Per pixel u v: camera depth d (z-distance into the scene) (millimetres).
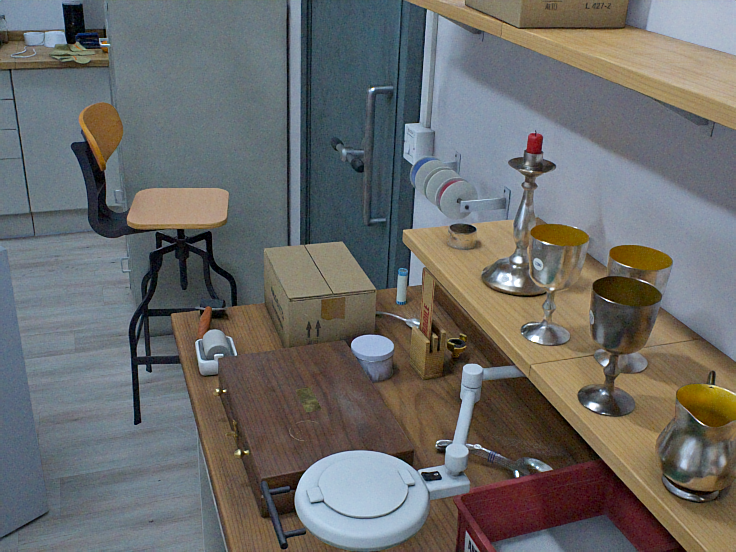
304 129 3020
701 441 788
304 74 2939
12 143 4037
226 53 3045
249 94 3134
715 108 799
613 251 1024
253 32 3043
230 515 1271
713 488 797
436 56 1862
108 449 2762
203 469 2020
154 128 3078
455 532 1255
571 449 1426
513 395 1594
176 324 1797
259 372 1494
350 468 1091
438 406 1553
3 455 2286
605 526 1269
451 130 1827
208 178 3222
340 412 1392
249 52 3069
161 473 2662
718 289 1087
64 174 4175
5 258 2110
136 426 2881
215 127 3147
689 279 1138
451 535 1249
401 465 1115
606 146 1288
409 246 1403
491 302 1192
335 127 2658
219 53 3037
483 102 1667
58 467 2671
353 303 1671
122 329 3480
